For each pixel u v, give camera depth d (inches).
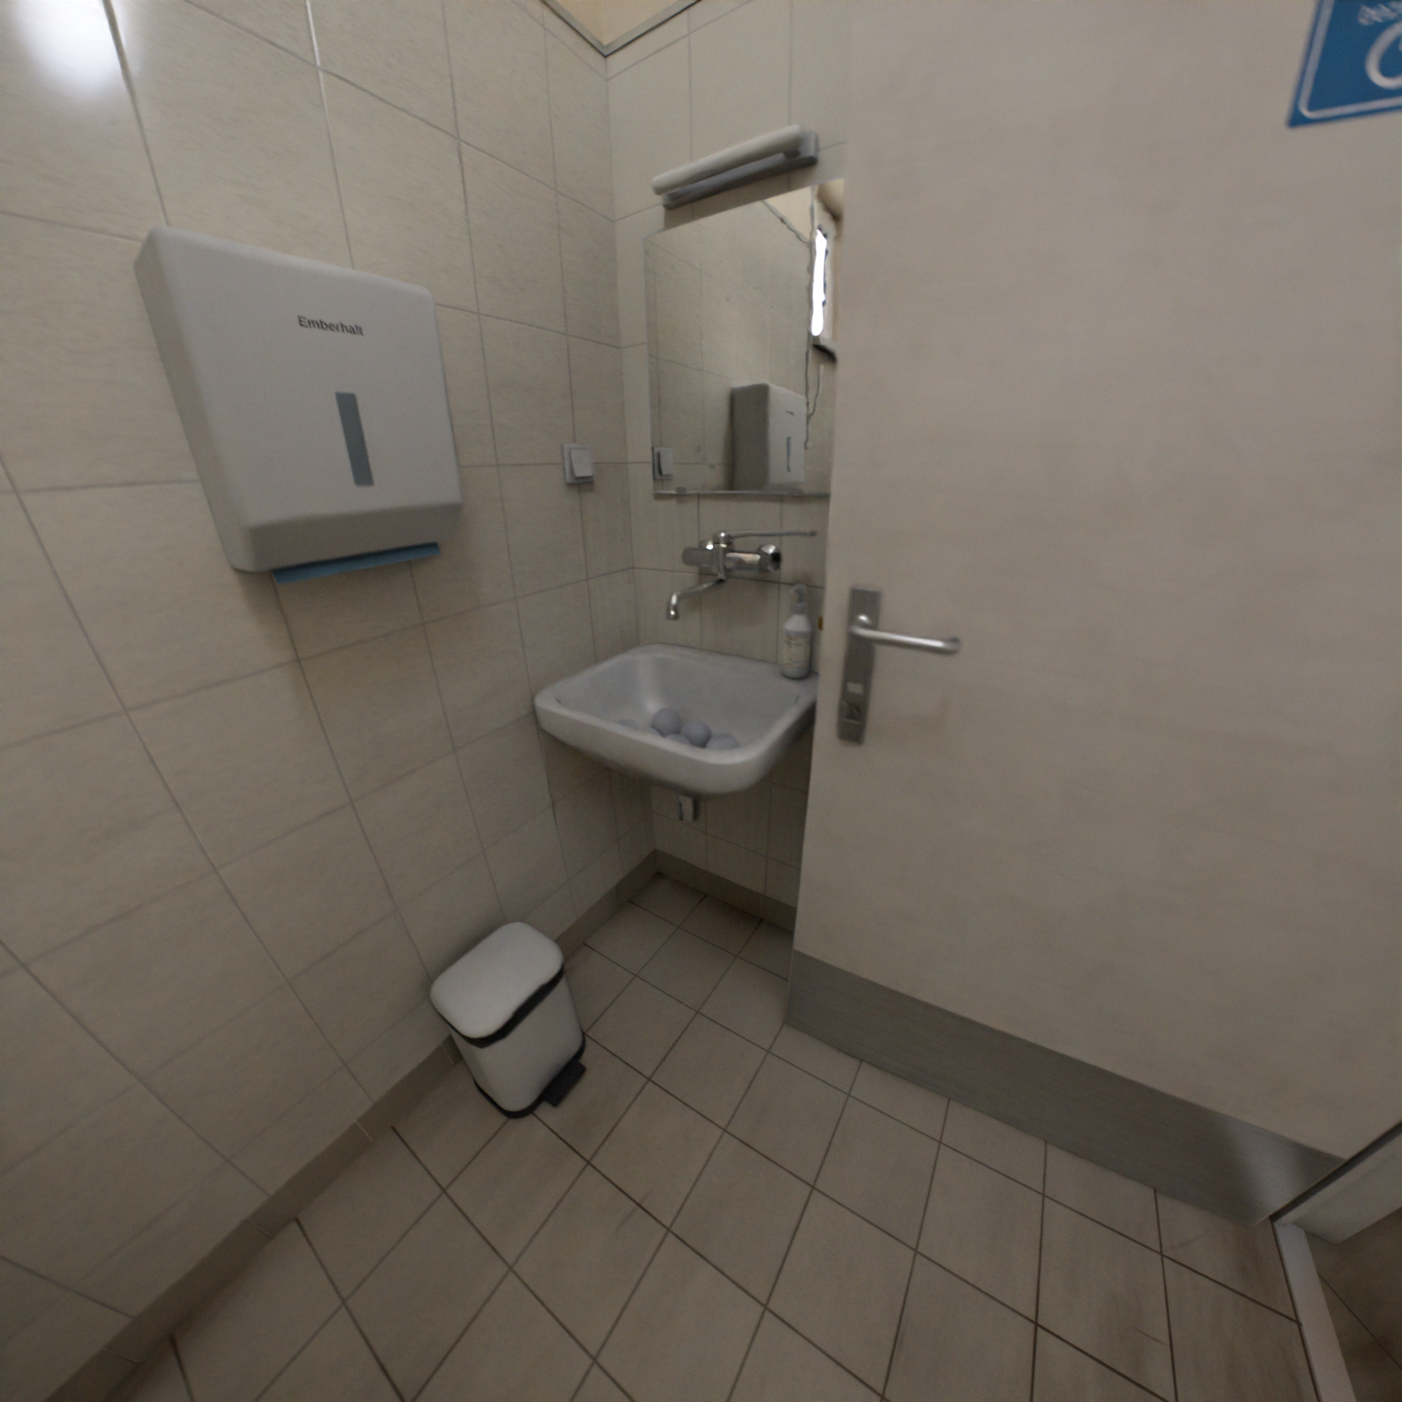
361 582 27.98
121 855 20.53
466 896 39.52
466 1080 40.20
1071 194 16.30
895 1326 26.09
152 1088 22.63
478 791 38.71
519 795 42.54
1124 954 26.29
